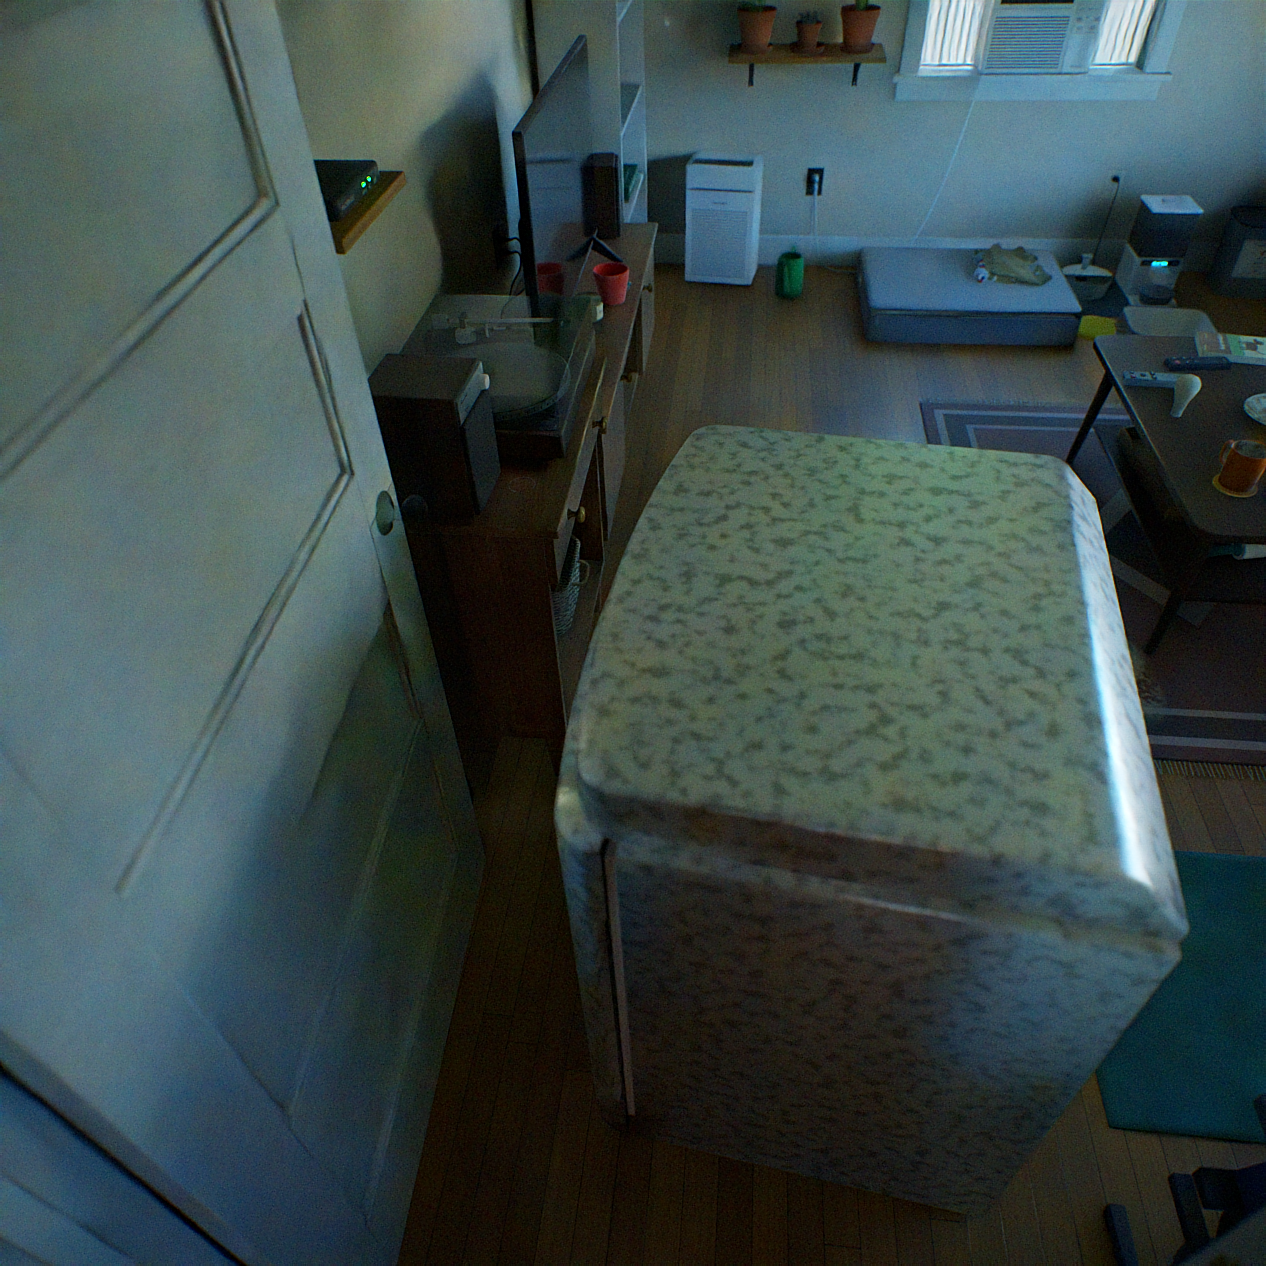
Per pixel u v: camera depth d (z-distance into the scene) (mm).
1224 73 3629
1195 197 3939
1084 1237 1474
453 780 1710
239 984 951
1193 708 2263
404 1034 1504
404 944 1490
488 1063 1696
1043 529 1224
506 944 1866
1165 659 2386
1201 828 2020
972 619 1102
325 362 1087
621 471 2778
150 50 756
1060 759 947
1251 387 2550
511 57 2838
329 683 1127
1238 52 3578
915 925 948
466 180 2456
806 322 3864
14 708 628
